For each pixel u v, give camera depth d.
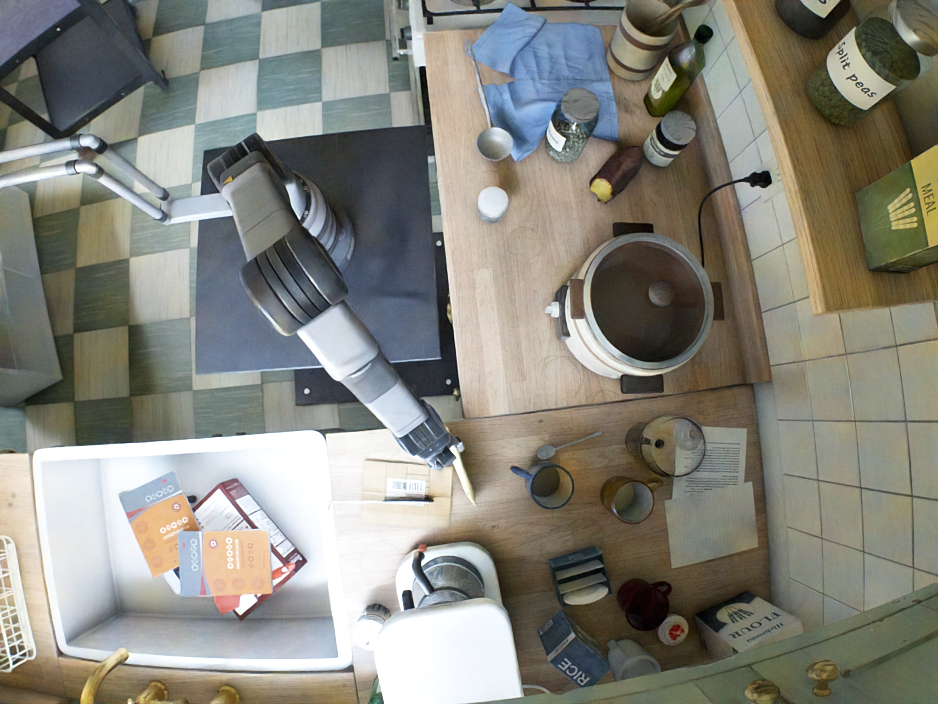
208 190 1.070
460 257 1.026
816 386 0.782
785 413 0.879
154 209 0.801
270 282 0.423
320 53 2.090
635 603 0.933
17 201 1.913
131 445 0.984
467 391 0.992
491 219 1.010
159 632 1.046
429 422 0.636
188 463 1.203
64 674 0.901
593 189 1.019
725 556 0.947
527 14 1.105
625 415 0.986
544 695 0.486
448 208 1.040
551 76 1.081
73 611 0.979
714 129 0.989
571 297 0.824
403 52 1.291
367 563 0.948
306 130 2.038
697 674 0.470
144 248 1.972
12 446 1.859
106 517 1.180
